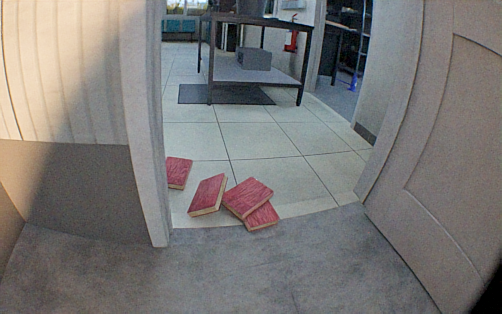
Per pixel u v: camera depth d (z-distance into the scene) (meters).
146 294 0.453
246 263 0.586
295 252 0.614
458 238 0.227
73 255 0.512
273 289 0.488
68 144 0.431
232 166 1.079
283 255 0.608
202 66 3.273
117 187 0.501
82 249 0.547
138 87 0.387
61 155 0.441
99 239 0.606
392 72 1.071
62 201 0.511
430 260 0.314
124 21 0.328
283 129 1.484
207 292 0.485
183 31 6.686
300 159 1.151
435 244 0.322
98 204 0.525
